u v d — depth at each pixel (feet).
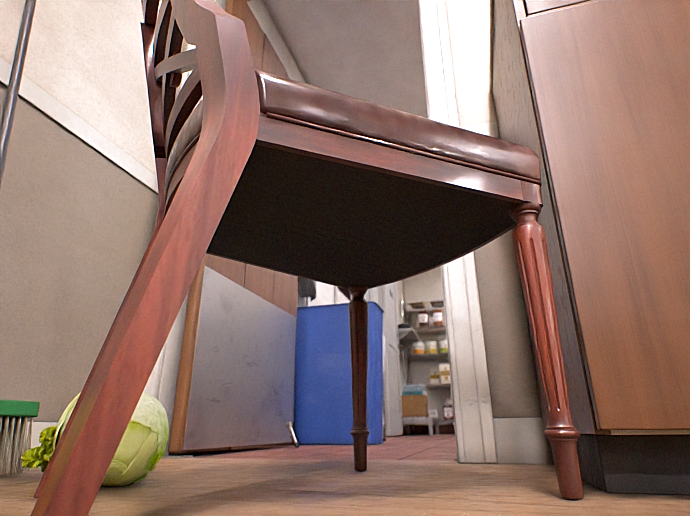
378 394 8.036
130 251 4.784
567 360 2.177
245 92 1.636
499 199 2.031
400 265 2.829
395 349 16.674
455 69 4.774
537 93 2.304
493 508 1.511
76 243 4.134
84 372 4.068
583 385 1.890
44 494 1.054
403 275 3.029
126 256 4.720
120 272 4.615
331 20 9.546
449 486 2.088
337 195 1.968
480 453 3.407
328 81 11.221
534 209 2.066
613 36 2.293
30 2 3.719
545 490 1.931
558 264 2.137
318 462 3.649
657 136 2.051
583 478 2.272
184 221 1.369
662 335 1.771
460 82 4.698
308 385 8.088
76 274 4.098
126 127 4.926
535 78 2.338
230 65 1.638
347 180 1.860
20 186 3.667
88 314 4.178
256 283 6.263
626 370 1.765
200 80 1.847
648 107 2.110
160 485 2.212
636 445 1.860
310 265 2.808
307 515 1.414
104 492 1.977
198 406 4.695
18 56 3.470
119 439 1.119
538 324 1.887
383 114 1.860
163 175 2.467
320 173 1.809
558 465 1.712
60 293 3.918
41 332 3.708
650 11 2.283
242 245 2.493
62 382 3.844
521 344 3.638
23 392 3.509
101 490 2.044
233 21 1.711
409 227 2.276
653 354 1.758
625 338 1.804
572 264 1.962
